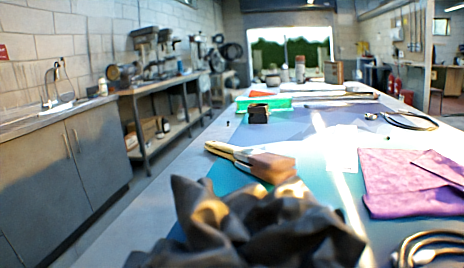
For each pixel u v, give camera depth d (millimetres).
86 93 2106
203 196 215
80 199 1369
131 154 2298
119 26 2542
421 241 191
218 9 6904
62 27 1676
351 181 352
